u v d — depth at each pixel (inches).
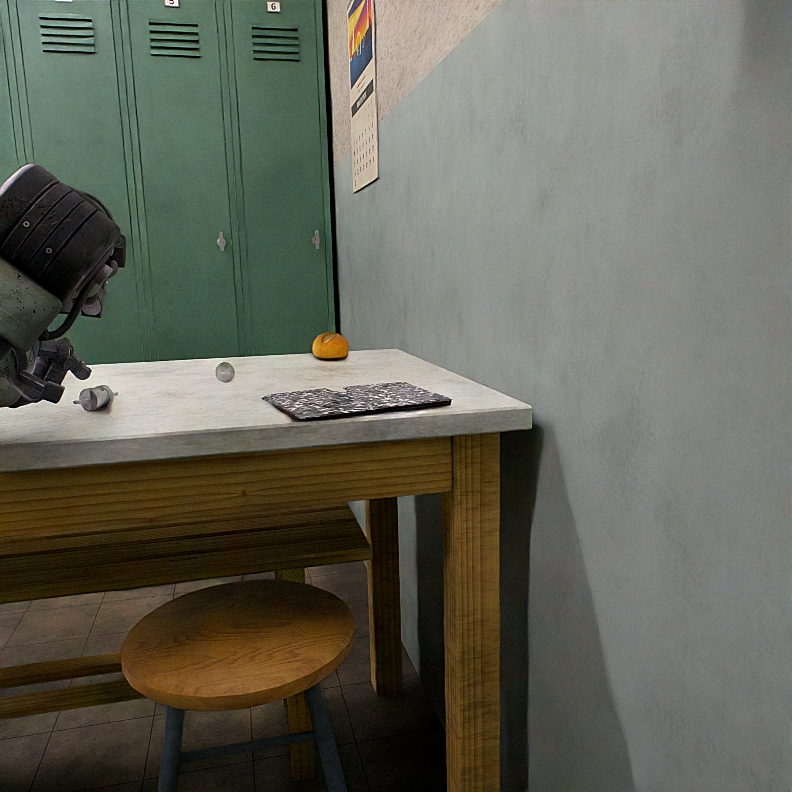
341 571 86.69
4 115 81.13
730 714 22.22
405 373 45.11
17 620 76.50
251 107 86.99
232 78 85.95
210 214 87.98
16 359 28.12
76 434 29.98
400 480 34.14
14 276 18.93
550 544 34.43
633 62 24.95
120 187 85.15
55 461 28.98
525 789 39.90
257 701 31.36
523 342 35.96
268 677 31.90
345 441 31.64
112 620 75.89
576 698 32.79
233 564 46.68
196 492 32.00
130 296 87.46
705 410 22.41
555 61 30.59
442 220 47.77
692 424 23.09
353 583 83.25
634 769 28.15
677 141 22.86
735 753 22.12
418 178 52.82
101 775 52.21
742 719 21.69
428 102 49.07
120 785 51.12
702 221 21.94
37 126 82.07
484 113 39.03
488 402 34.53
